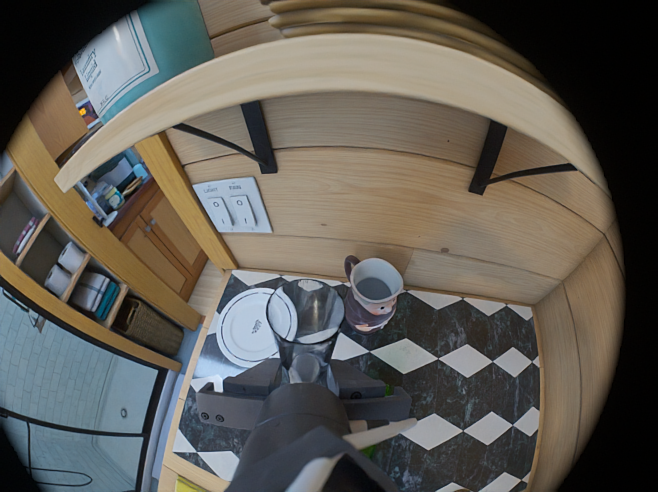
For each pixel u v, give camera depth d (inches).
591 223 4.06
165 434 42.17
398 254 13.75
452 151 6.70
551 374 8.71
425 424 10.99
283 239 15.32
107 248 28.49
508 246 9.57
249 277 19.07
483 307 14.04
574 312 7.22
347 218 12.26
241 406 5.06
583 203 3.82
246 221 13.50
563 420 5.34
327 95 6.32
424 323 14.53
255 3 2.61
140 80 2.48
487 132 5.09
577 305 6.92
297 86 1.98
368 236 13.10
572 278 7.66
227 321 16.56
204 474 11.10
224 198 12.43
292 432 2.95
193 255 62.57
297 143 8.70
